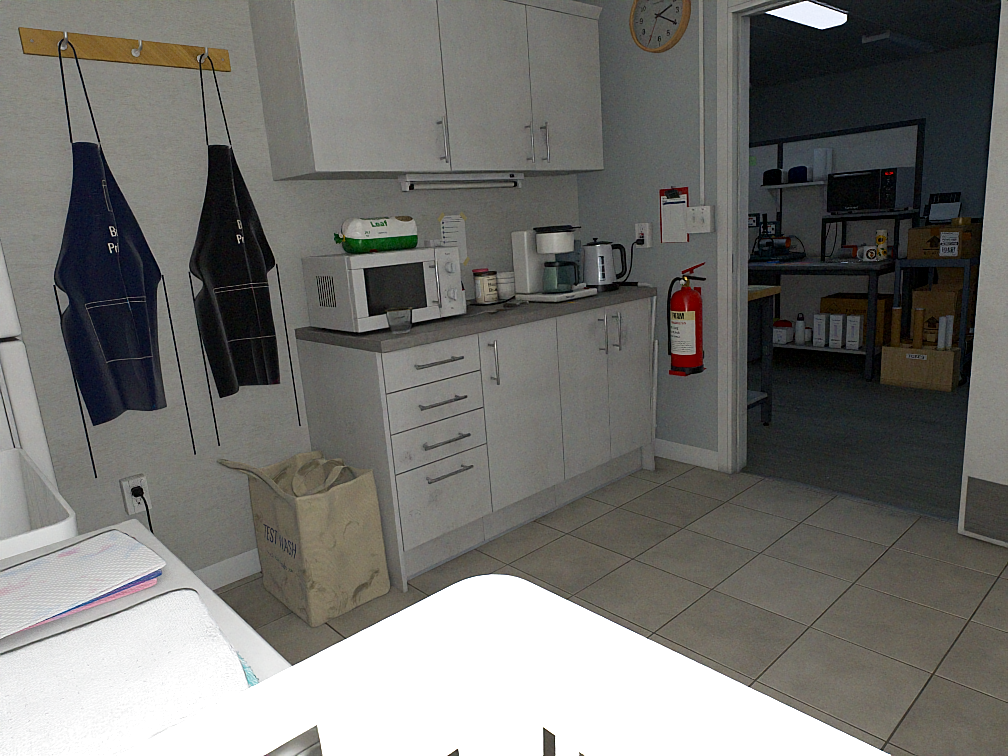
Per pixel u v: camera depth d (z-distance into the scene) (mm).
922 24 6094
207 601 775
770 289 3694
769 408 3915
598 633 333
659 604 2234
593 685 341
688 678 296
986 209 2269
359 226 2426
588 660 341
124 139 2177
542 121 2942
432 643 364
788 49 6708
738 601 2219
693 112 3046
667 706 307
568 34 2986
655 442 3573
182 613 663
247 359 2466
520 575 2480
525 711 385
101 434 2231
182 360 2375
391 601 2370
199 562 2497
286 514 2253
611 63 3308
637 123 3270
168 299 2321
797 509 2847
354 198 2747
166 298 2258
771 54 6879
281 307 2594
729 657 1947
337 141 2314
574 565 2523
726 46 2864
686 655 1970
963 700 1719
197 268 2295
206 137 2283
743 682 1842
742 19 2852
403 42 2441
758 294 3611
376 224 2479
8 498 1453
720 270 3093
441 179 2745
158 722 534
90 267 2093
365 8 2327
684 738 303
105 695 555
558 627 354
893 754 1570
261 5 2313
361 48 2334
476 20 2645
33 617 736
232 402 2510
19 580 812
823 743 254
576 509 3004
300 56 2197
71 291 2065
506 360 2622
